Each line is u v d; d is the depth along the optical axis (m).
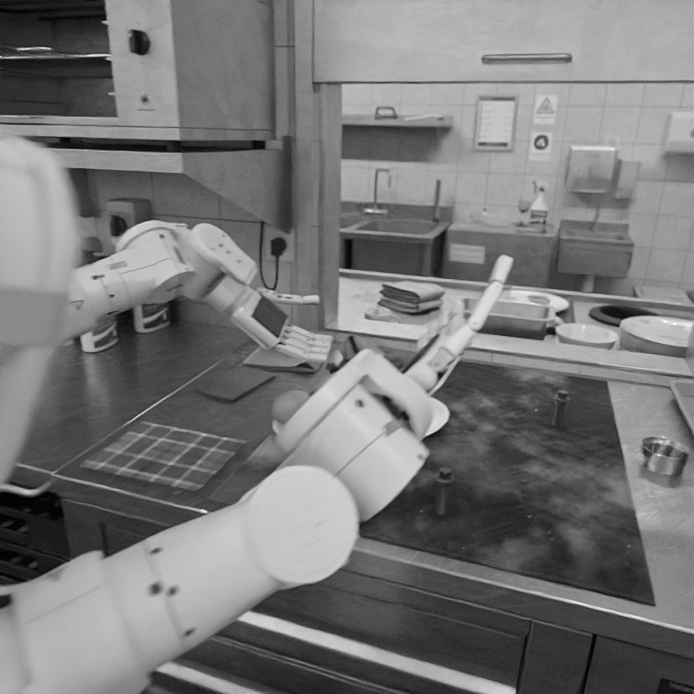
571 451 0.995
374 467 0.420
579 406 1.164
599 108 3.384
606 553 0.752
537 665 0.725
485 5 1.135
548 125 3.498
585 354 1.359
